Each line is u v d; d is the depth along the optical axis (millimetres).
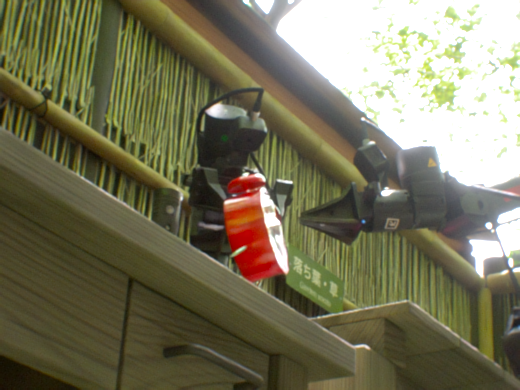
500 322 3446
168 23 2376
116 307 921
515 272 3449
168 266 927
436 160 1637
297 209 2723
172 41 2406
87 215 856
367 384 1185
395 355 1251
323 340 1102
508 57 6849
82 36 2195
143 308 949
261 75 2741
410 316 1246
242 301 1002
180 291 971
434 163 1631
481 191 1628
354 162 1671
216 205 1641
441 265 3327
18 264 840
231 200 1543
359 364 1193
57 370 859
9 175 802
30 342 833
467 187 1628
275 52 2729
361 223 1571
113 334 910
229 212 1524
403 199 1603
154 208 1279
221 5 2580
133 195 2197
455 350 1331
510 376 1431
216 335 1026
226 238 2061
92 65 2190
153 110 2323
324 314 2701
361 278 2896
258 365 1071
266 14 3121
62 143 2080
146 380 932
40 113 2001
